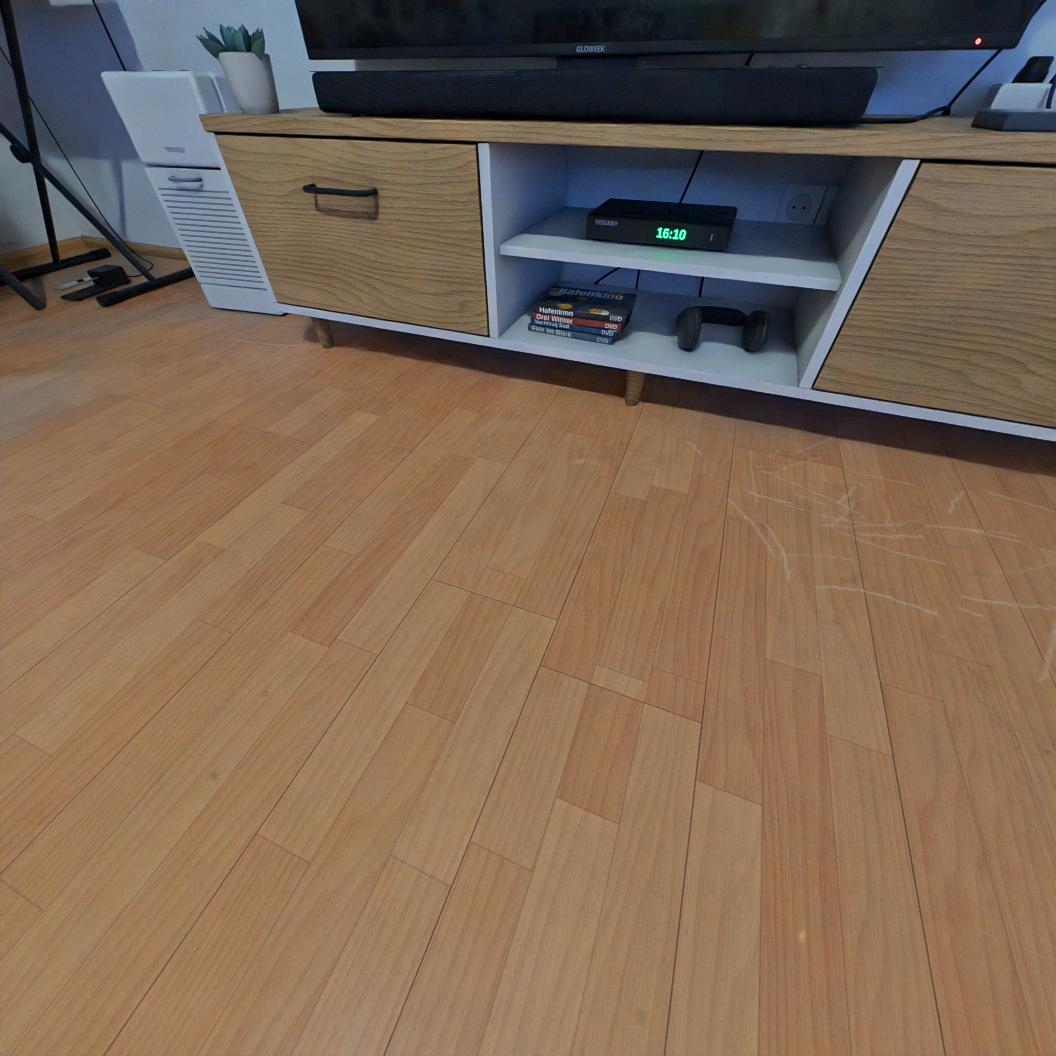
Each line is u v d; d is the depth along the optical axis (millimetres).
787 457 843
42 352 1173
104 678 534
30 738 486
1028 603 608
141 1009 344
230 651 559
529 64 1021
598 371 1092
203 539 695
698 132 616
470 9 798
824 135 575
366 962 362
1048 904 387
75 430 912
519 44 805
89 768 464
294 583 634
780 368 841
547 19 771
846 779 456
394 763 467
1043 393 667
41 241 1788
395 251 890
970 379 688
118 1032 336
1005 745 479
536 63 1016
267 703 513
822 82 558
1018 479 796
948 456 845
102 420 939
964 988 351
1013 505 748
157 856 412
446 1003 346
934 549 678
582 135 664
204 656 554
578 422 930
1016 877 400
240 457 846
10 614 598
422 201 808
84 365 1119
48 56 1426
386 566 656
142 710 507
